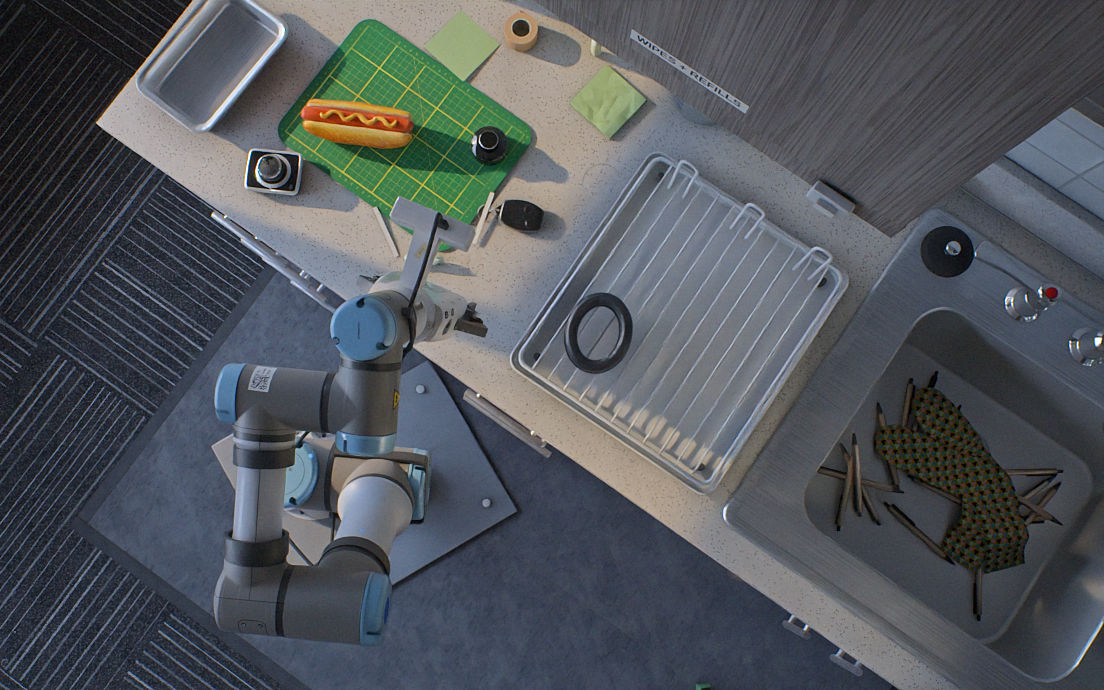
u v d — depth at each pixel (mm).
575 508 2244
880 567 1522
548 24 1431
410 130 1364
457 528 2227
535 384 1350
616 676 2199
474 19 1432
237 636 2210
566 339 1327
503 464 2256
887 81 696
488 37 1428
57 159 2349
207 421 2269
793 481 1348
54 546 2239
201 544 2236
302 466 1231
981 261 1312
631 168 1404
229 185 1402
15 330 2299
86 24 2390
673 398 1333
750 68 798
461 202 1395
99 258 2319
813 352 1372
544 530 2238
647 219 1391
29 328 2299
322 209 1398
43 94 2368
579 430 1359
